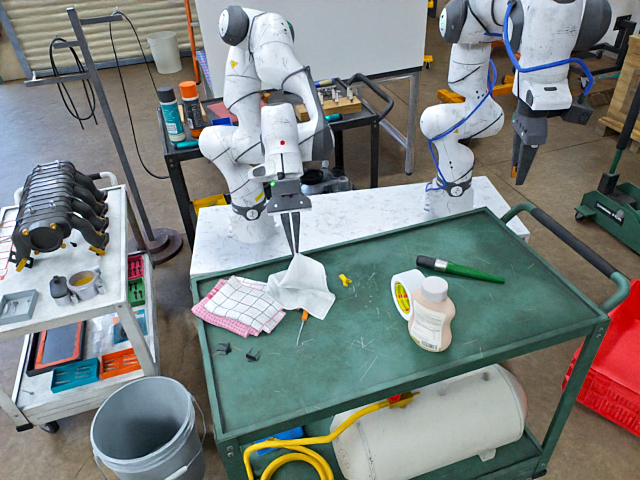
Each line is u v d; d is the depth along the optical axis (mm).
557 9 811
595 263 1219
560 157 3410
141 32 5497
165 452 1481
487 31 1250
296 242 1151
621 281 1159
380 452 1279
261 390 1020
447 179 1636
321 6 2510
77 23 2086
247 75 1438
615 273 1177
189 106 2011
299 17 2508
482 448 1367
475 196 1813
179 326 2349
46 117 4531
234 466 983
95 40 5413
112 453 1631
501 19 1105
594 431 1813
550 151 3485
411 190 1872
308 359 1077
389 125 3490
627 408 1766
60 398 1747
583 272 2483
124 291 1619
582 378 1235
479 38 1281
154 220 3085
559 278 1219
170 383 1669
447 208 1693
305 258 1150
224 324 1151
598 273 2471
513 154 1035
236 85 1438
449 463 1365
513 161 1042
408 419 1317
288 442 1418
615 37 4477
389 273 1285
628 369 1998
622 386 1737
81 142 4062
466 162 1588
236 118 2265
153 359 1821
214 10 2370
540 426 1839
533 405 1909
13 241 1695
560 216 2868
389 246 1375
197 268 1576
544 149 3513
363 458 1279
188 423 1555
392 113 4171
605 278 2440
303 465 1511
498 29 1258
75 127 4314
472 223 1437
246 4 2398
